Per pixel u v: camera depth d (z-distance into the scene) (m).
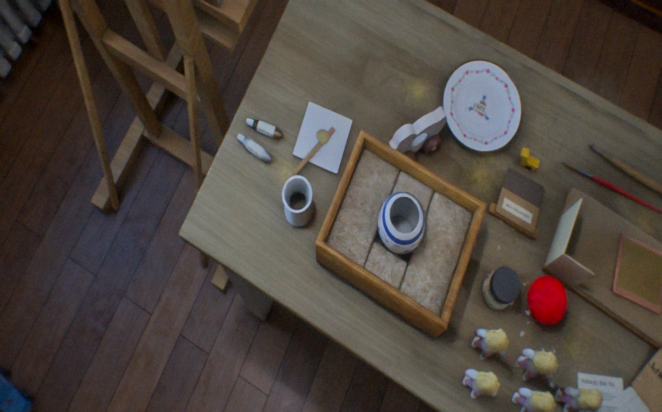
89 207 1.872
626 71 2.029
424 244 0.967
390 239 0.913
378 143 0.987
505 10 2.092
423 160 1.087
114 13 2.072
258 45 2.044
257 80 1.130
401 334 0.997
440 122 1.026
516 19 2.082
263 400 1.713
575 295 1.019
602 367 0.986
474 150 1.075
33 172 1.903
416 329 1.000
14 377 1.724
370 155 1.011
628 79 2.020
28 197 1.879
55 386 1.719
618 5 2.073
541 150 1.095
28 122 1.952
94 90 1.988
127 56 1.406
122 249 1.835
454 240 0.970
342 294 1.015
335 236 0.969
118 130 1.948
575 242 1.017
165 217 1.865
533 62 1.146
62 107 1.969
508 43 2.055
